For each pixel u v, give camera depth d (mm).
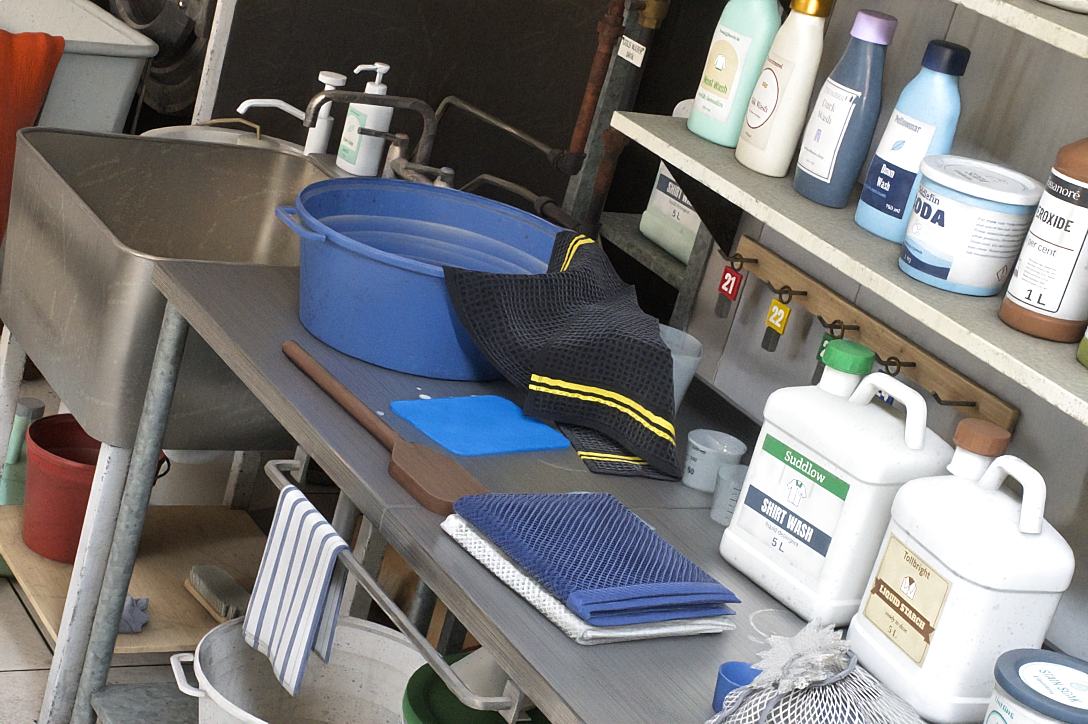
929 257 2462
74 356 3397
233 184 3866
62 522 3704
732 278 3000
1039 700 2155
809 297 2914
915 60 2784
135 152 3765
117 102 4615
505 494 2644
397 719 3369
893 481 2435
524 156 5060
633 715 2206
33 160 3550
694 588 2390
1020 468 2305
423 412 2816
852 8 2892
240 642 3313
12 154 4416
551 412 2852
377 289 2887
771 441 2537
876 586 2408
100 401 3320
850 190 2699
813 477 2484
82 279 3363
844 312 2853
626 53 3213
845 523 2448
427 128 3643
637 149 5836
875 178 2622
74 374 3398
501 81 4951
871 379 2489
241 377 2880
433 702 2801
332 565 2521
